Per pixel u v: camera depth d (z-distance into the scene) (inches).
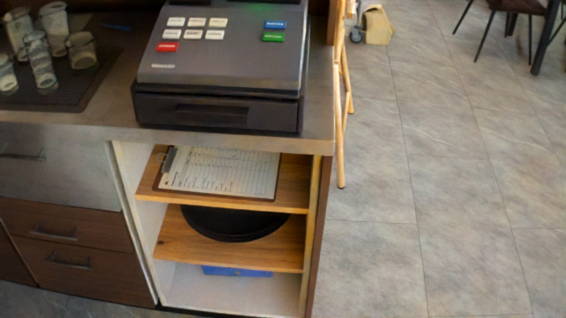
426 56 120.03
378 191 83.34
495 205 81.31
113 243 50.66
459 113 101.79
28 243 52.94
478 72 115.80
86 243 51.28
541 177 87.14
